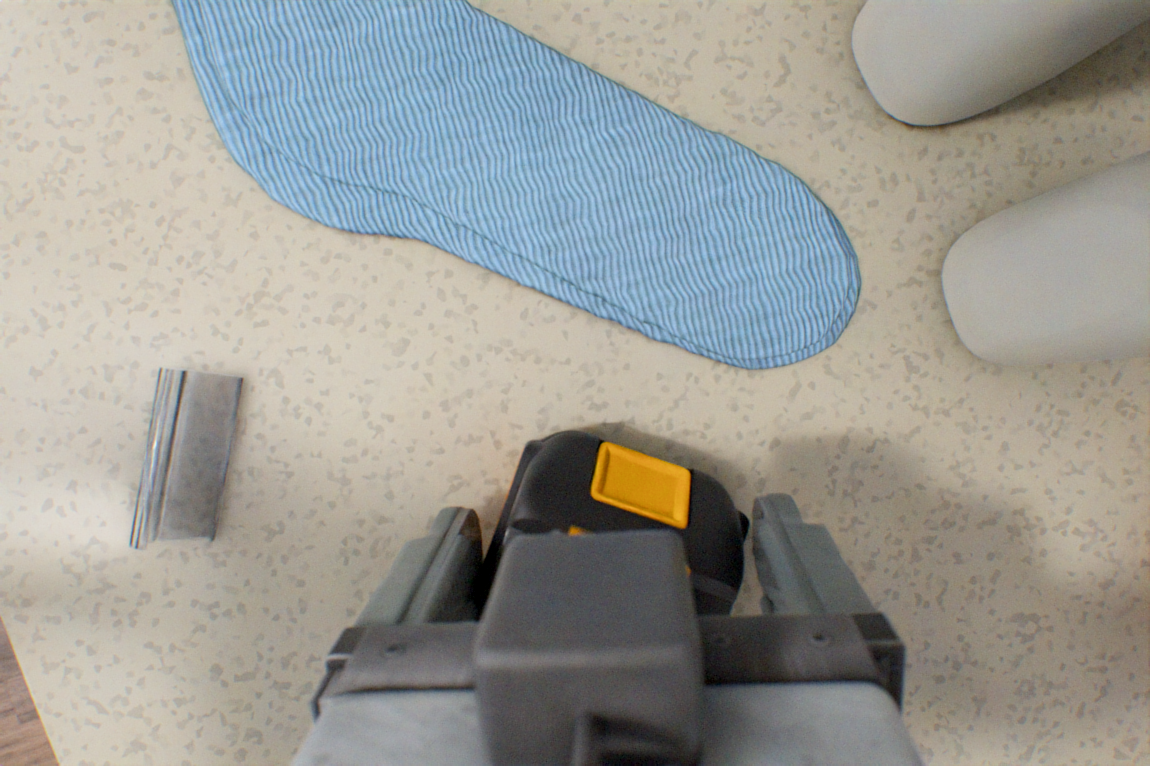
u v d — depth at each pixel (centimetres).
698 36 24.9
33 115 23.6
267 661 23.7
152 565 23.6
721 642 12.7
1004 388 25.2
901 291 25.1
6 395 23.4
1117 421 25.5
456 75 23.8
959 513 25.1
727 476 24.7
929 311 25.1
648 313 24.0
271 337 23.9
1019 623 25.1
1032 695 25.1
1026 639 25.2
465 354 24.3
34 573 23.4
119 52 23.8
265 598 23.8
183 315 23.8
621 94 24.2
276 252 24.0
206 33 23.5
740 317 24.2
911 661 24.9
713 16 24.9
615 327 24.5
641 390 24.6
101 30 23.8
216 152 23.9
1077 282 18.6
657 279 24.0
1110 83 25.7
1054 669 25.2
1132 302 17.1
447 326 24.2
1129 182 17.0
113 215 23.7
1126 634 25.4
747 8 25.0
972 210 25.3
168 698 23.6
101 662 23.5
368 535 24.0
